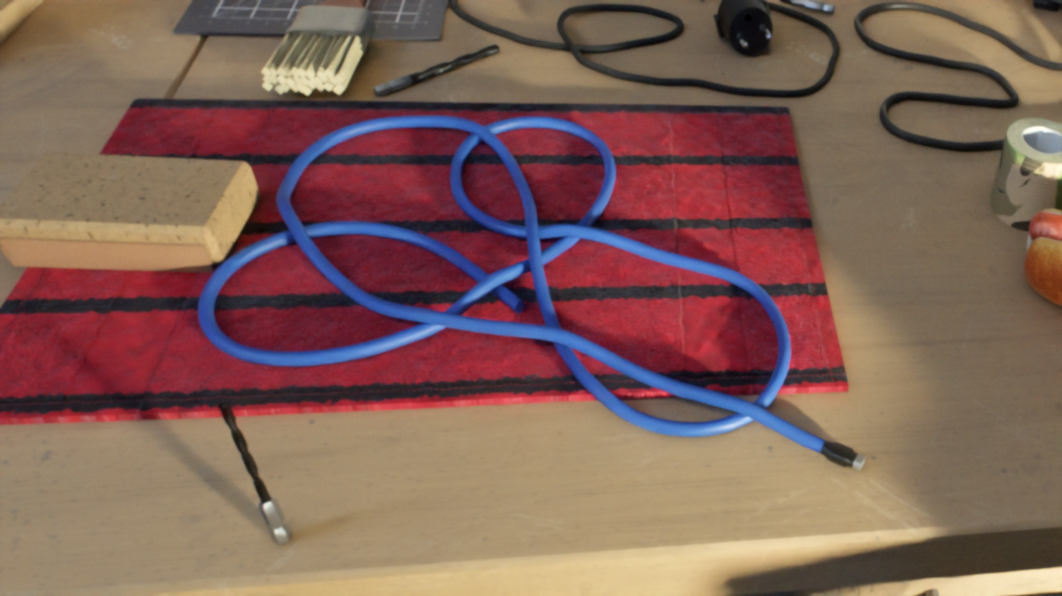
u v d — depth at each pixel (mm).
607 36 758
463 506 452
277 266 539
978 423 523
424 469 463
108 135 607
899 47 798
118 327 496
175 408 466
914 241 625
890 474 493
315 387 484
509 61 718
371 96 668
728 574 466
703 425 491
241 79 664
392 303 515
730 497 472
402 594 436
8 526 419
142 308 507
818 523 467
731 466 485
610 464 477
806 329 551
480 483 461
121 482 440
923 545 477
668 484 473
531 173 621
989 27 841
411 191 597
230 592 416
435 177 608
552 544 443
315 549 428
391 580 428
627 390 505
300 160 594
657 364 520
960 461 504
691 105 697
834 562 474
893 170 677
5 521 421
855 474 490
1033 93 771
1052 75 795
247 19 711
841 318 568
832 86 745
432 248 556
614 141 656
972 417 526
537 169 625
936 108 740
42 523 422
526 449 478
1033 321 585
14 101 620
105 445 452
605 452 482
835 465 493
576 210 602
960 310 584
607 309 545
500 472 467
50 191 520
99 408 461
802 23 808
